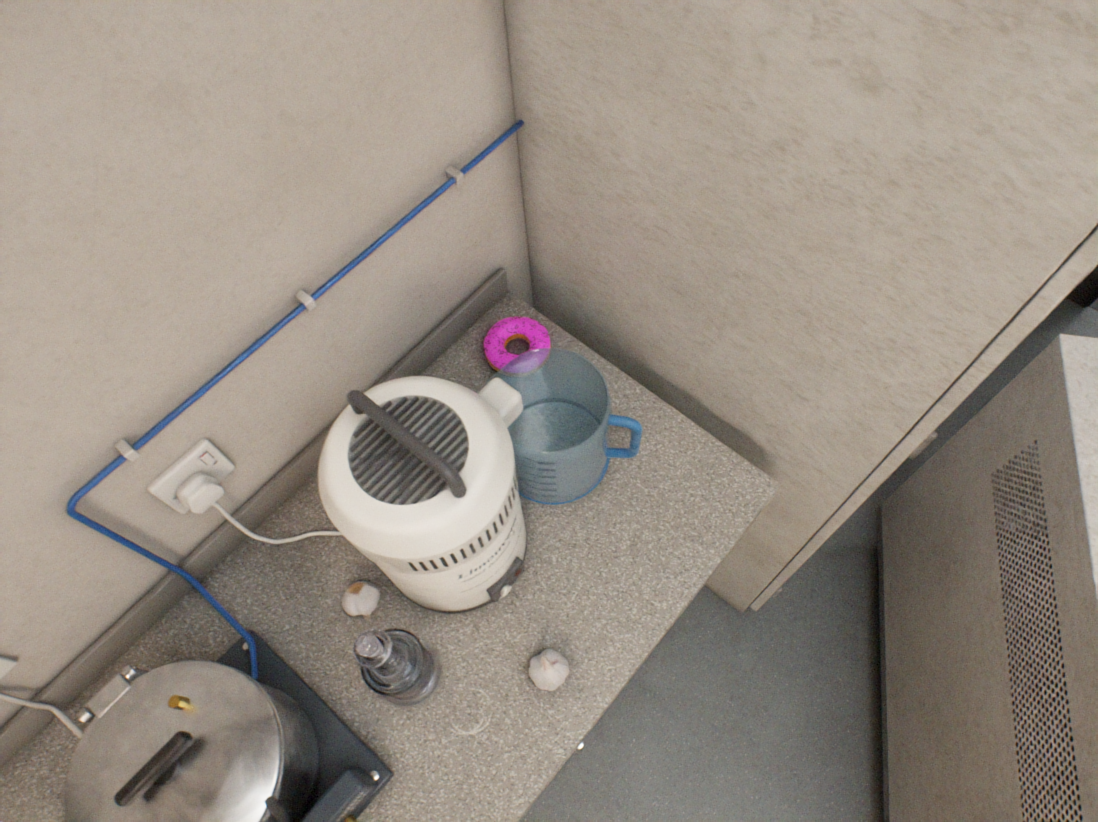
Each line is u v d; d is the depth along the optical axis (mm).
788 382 1047
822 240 812
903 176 688
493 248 1194
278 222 813
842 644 1903
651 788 1769
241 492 1055
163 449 883
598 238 1108
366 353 1092
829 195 761
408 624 1054
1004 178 624
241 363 899
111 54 580
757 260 906
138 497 898
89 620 963
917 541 1662
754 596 1775
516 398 895
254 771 805
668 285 1073
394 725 998
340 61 751
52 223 622
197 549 1043
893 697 1681
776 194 808
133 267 707
